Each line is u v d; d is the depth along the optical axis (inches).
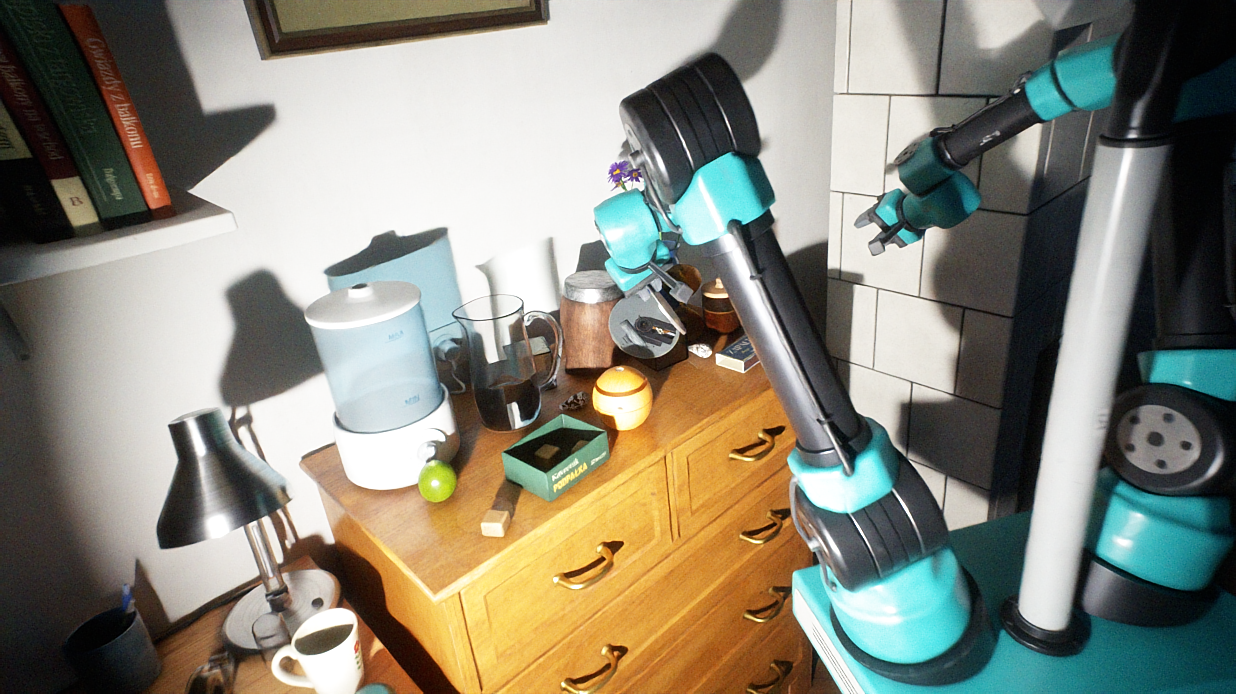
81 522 41.69
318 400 48.96
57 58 29.70
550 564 41.83
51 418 39.55
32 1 29.03
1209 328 34.65
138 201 32.35
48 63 29.58
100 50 30.39
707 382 52.25
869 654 34.74
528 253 57.55
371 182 47.69
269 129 42.91
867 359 79.08
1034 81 41.56
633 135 26.98
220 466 31.35
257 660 42.25
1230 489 34.84
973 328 69.15
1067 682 33.13
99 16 36.90
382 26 44.91
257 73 41.80
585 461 43.13
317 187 45.50
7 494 39.34
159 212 32.95
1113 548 35.71
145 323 41.17
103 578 43.17
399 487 44.01
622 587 47.03
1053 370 75.09
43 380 38.91
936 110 64.65
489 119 52.35
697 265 72.00
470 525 40.54
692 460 48.79
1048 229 66.38
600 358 53.93
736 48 67.99
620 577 46.25
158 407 42.66
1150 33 24.53
